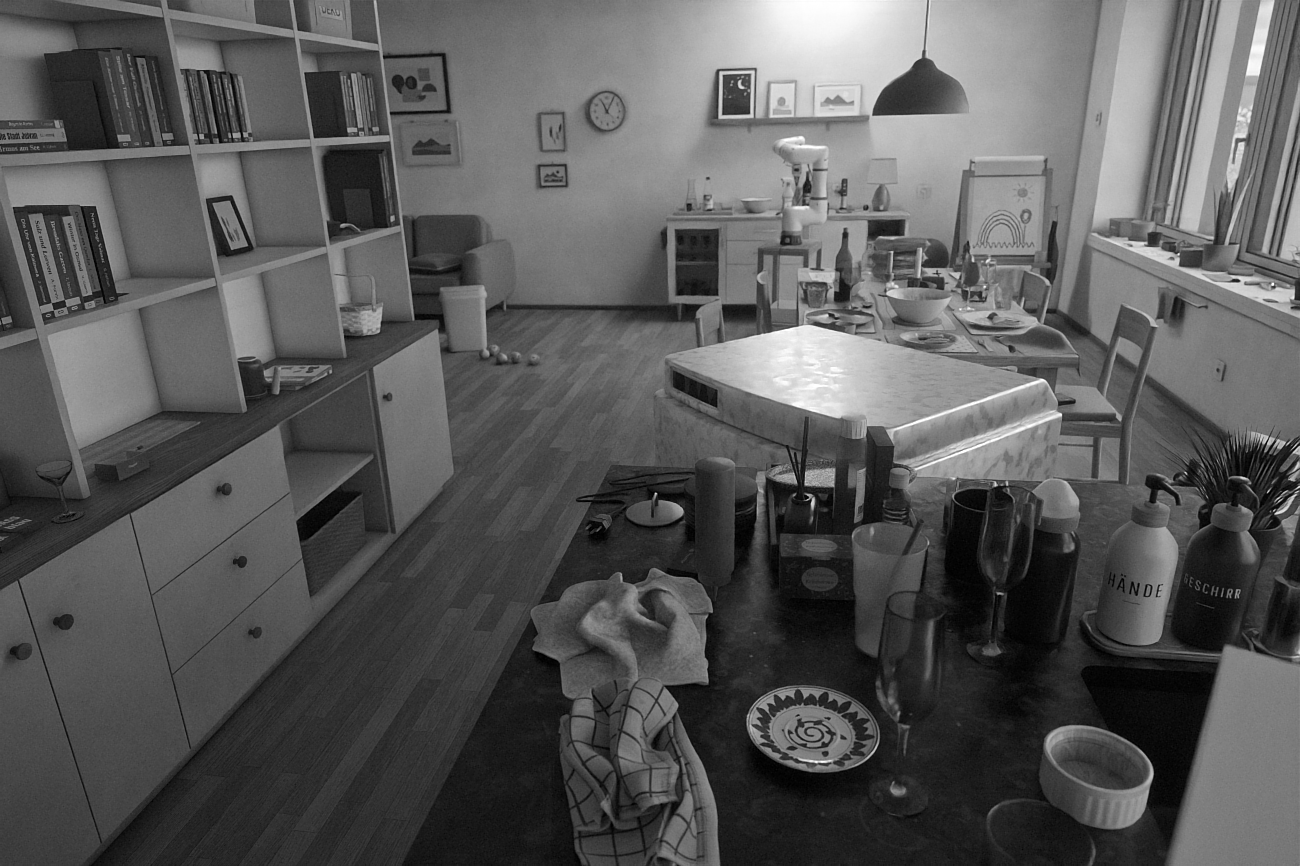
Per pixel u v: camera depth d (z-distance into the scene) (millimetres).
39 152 1833
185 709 2129
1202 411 4396
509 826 826
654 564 1303
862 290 4044
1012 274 6034
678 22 6543
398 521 3278
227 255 2710
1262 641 1058
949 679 1021
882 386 1878
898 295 3468
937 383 1888
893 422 1659
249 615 2374
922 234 6786
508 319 7155
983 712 963
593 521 1404
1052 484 1034
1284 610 1027
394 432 3220
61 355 2163
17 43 2013
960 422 1754
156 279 2333
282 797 2106
